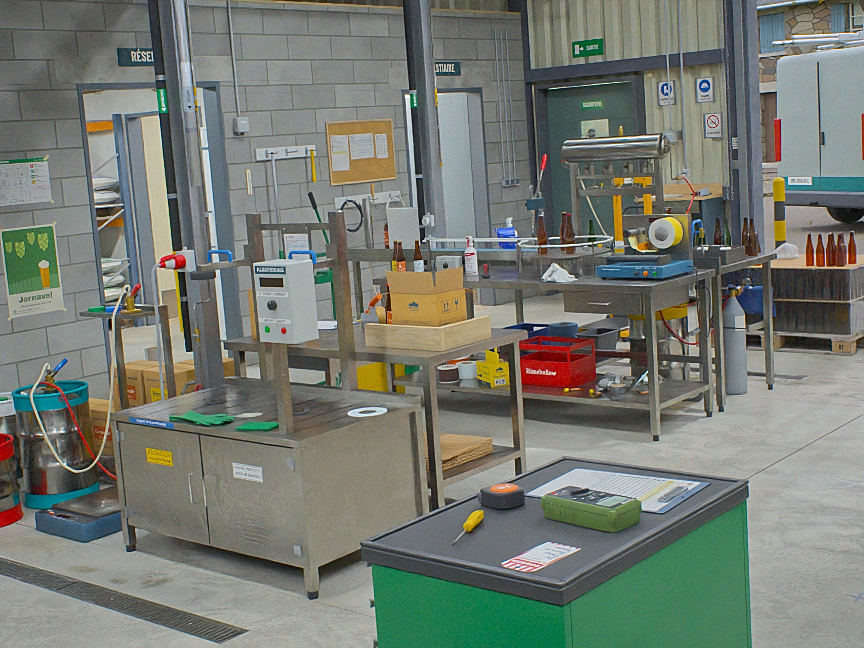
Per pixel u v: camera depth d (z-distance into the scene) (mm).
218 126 9670
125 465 5400
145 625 4605
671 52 11711
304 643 4333
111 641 4475
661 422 7135
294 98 10261
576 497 2419
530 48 12712
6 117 8287
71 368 8739
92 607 4830
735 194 11374
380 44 11023
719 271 7115
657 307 6762
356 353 5453
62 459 6227
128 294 5879
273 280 4632
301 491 4684
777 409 7247
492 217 12350
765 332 7731
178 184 5945
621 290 6673
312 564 4727
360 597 4732
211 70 9587
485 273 7404
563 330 8286
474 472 5494
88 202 8794
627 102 12112
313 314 4682
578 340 7482
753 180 11257
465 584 2229
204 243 5977
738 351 7656
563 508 2412
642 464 6289
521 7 12568
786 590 4499
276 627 4495
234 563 5226
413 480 5187
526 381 7444
